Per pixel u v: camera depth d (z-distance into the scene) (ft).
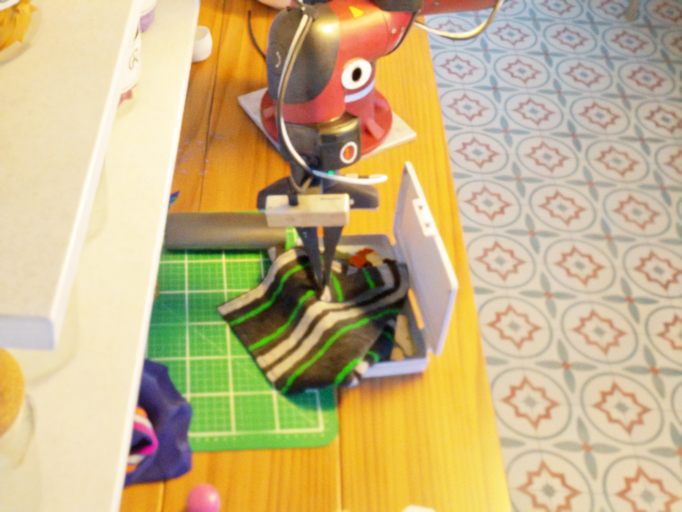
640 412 6.904
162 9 3.772
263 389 3.735
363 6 3.779
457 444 3.585
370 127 4.877
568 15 11.126
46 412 2.328
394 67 5.487
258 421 3.621
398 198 4.243
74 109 1.700
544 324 7.513
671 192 8.787
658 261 8.095
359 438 3.589
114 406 2.350
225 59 5.481
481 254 8.081
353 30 3.682
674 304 7.725
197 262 4.244
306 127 3.642
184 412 3.619
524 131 9.406
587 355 7.290
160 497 3.372
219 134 4.955
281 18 3.634
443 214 4.557
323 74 3.583
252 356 3.857
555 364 7.213
